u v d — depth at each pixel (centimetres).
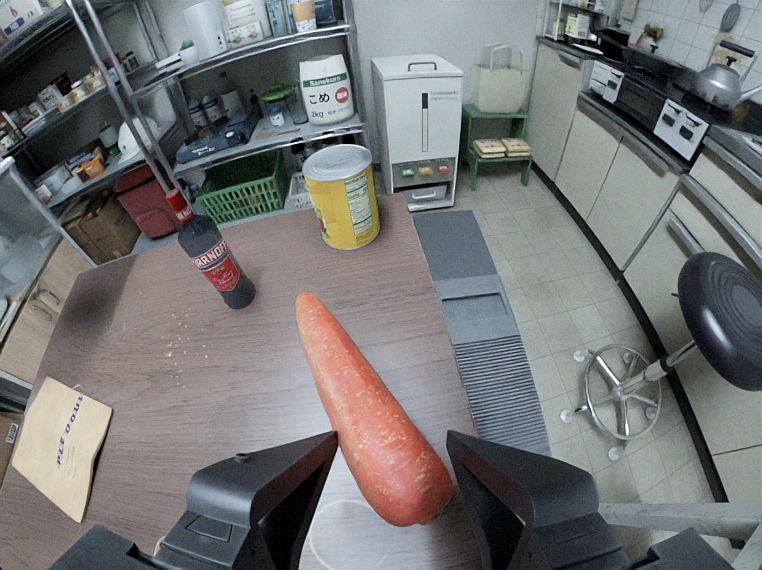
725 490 45.7
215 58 70.3
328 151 31.8
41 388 25.1
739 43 45.1
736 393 48.4
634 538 52.1
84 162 87.4
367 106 135.7
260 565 5.0
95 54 52.9
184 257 38.4
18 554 12.1
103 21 64.9
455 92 96.0
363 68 119.0
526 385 44.7
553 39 106.1
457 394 24.9
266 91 111.9
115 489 19.0
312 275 34.2
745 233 44.4
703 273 38.6
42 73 67.3
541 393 87.9
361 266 34.4
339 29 101.6
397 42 110.2
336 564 16.7
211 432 23.7
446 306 56.1
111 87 63.7
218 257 25.8
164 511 18.5
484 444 9.8
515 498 6.0
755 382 26.3
